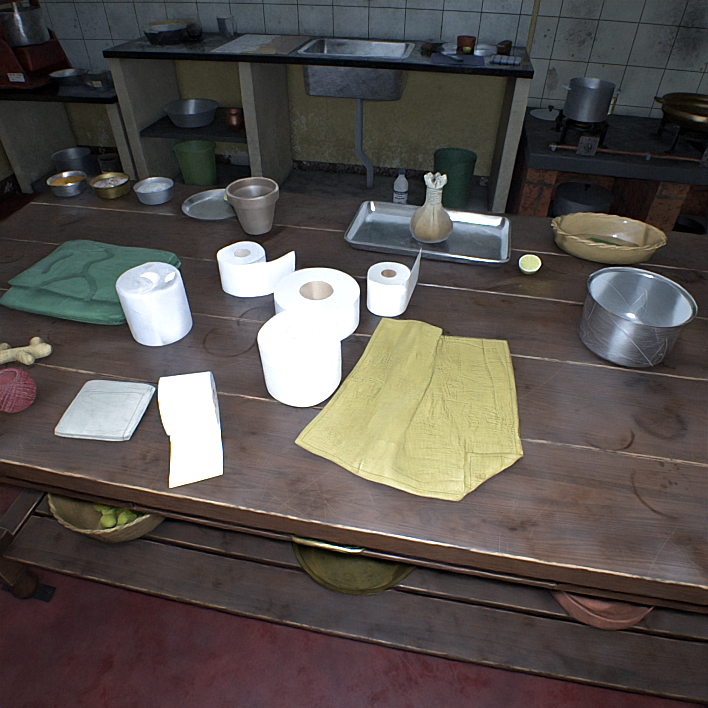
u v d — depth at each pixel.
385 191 3.096
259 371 0.800
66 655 1.194
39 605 1.282
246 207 1.062
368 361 0.818
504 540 0.588
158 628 1.249
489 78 2.790
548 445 0.694
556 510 0.618
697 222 2.783
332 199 1.279
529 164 2.291
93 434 0.688
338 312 0.819
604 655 1.013
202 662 1.193
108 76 3.028
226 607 1.082
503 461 0.658
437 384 0.780
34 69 2.761
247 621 1.267
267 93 2.718
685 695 0.954
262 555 1.173
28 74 2.968
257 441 0.694
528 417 0.733
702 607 0.683
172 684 1.155
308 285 0.885
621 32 2.517
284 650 1.217
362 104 2.763
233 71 3.022
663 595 0.569
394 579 1.055
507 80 2.727
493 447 0.689
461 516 0.611
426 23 2.666
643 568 0.561
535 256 1.020
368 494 0.633
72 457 0.669
